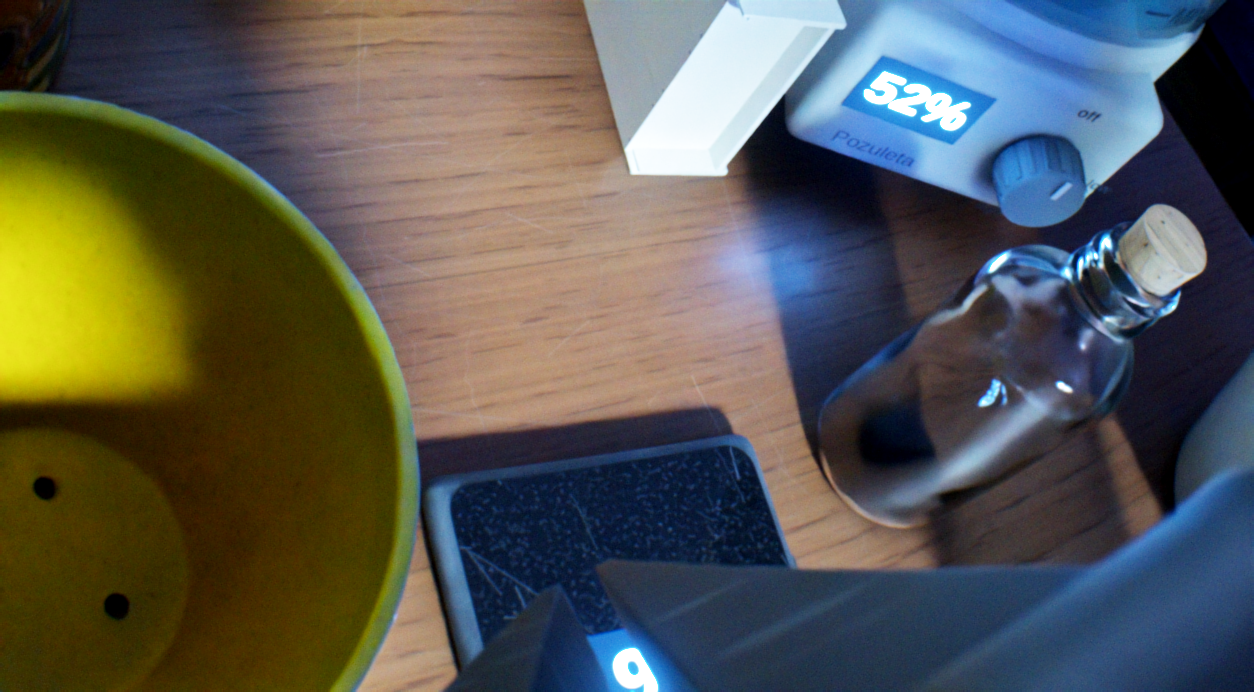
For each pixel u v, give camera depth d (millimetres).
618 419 236
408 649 183
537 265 253
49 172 154
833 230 302
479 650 181
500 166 266
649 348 251
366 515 144
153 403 176
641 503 215
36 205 156
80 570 161
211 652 154
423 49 278
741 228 287
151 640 159
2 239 157
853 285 292
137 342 172
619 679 187
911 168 304
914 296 299
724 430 246
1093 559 265
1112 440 296
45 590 156
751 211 293
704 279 271
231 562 166
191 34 248
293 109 249
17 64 196
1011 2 278
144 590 164
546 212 263
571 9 311
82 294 167
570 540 203
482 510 199
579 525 206
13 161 150
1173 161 400
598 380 240
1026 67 279
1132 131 292
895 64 276
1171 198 385
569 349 242
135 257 166
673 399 245
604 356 245
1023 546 259
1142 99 293
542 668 72
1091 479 283
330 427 157
